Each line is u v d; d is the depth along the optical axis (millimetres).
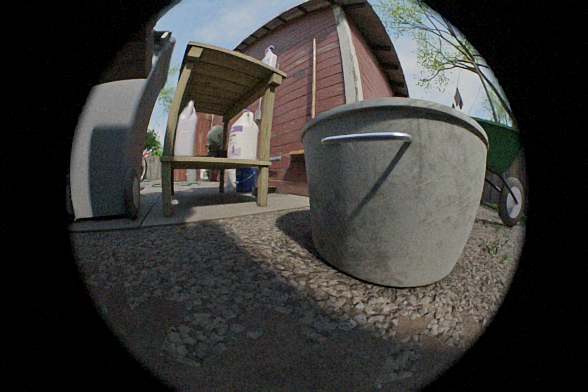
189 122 462
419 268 155
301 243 378
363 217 194
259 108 1788
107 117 159
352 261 220
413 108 117
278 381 55
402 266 166
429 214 138
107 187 230
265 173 762
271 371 66
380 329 110
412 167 139
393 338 90
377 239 184
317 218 294
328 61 1015
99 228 161
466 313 59
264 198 777
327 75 1052
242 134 666
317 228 301
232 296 172
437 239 138
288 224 532
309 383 53
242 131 664
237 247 328
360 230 201
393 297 163
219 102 947
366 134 124
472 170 101
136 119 296
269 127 737
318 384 51
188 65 357
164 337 60
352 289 198
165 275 166
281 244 368
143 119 387
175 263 207
